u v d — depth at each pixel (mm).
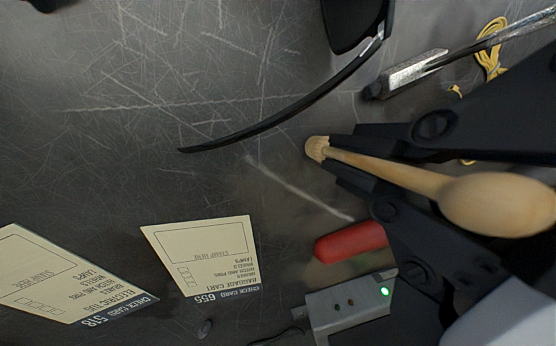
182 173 109
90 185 101
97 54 74
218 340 241
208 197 121
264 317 235
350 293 209
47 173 93
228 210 131
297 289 215
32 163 89
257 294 201
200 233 135
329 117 110
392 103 114
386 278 217
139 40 74
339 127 115
